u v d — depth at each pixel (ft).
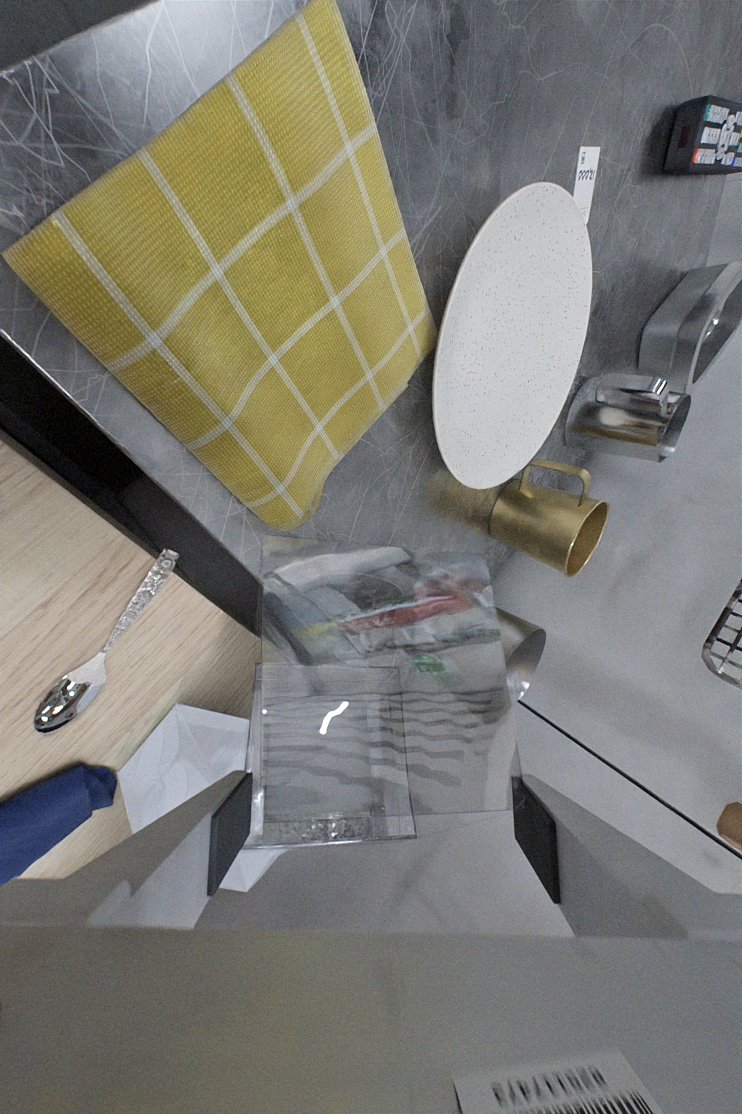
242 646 1.067
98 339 0.459
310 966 0.173
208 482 0.659
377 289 0.702
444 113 0.684
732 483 1.498
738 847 0.873
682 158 1.183
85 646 0.793
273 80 0.487
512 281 0.927
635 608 1.364
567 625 1.410
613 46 0.889
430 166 0.705
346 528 0.917
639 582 1.409
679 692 1.185
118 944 0.185
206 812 0.368
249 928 1.222
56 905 0.228
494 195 0.827
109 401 0.527
